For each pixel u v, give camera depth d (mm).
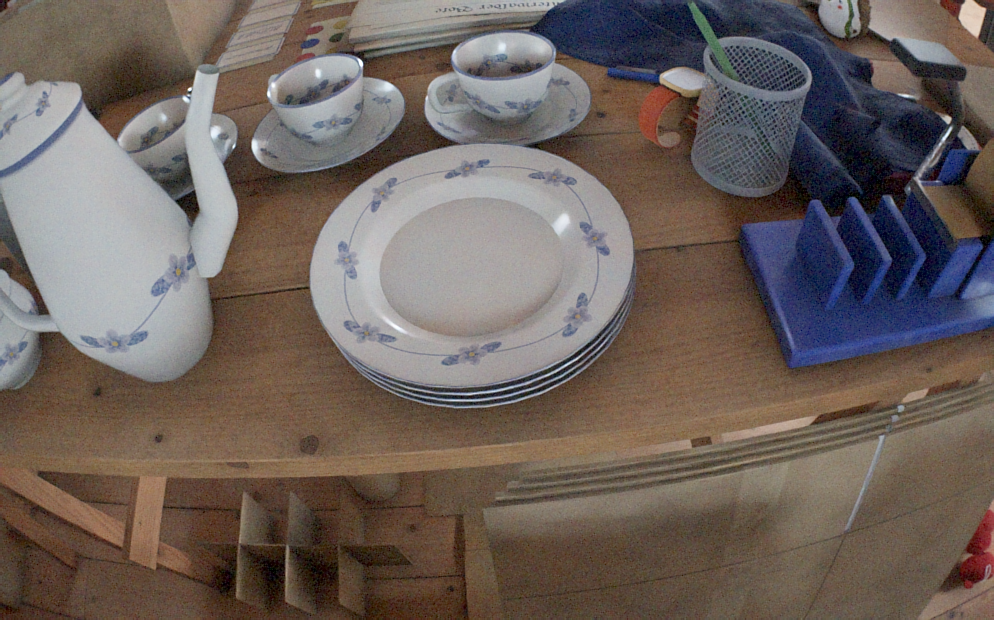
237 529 1065
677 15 584
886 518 581
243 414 360
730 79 377
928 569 668
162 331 329
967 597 804
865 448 515
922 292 346
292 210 474
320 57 507
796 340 335
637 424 337
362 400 361
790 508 548
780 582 618
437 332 354
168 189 507
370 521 1070
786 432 532
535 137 481
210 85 277
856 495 550
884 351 347
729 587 610
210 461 340
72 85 254
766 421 348
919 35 620
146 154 457
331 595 979
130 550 770
